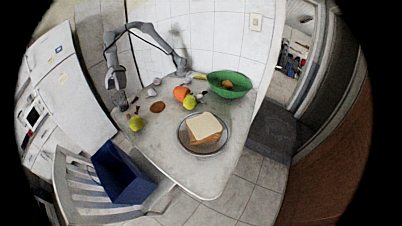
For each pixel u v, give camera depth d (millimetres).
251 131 1206
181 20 582
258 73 554
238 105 493
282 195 566
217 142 343
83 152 899
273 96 1800
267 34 365
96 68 816
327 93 626
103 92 1038
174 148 338
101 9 409
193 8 471
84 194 146
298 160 680
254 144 1064
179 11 529
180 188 775
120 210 520
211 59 695
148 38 875
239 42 501
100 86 966
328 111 694
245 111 461
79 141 668
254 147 1036
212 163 296
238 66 612
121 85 422
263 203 574
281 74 3004
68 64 360
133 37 984
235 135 368
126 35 936
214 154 319
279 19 252
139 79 1489
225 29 489
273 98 1746
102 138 975
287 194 518
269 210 499
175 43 763
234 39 505
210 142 338
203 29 563
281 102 1654
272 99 1714
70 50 315
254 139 1117
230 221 514
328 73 492
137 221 482
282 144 1008
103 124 952
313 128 1048
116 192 275
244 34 448
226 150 326
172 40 756
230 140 354
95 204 154
